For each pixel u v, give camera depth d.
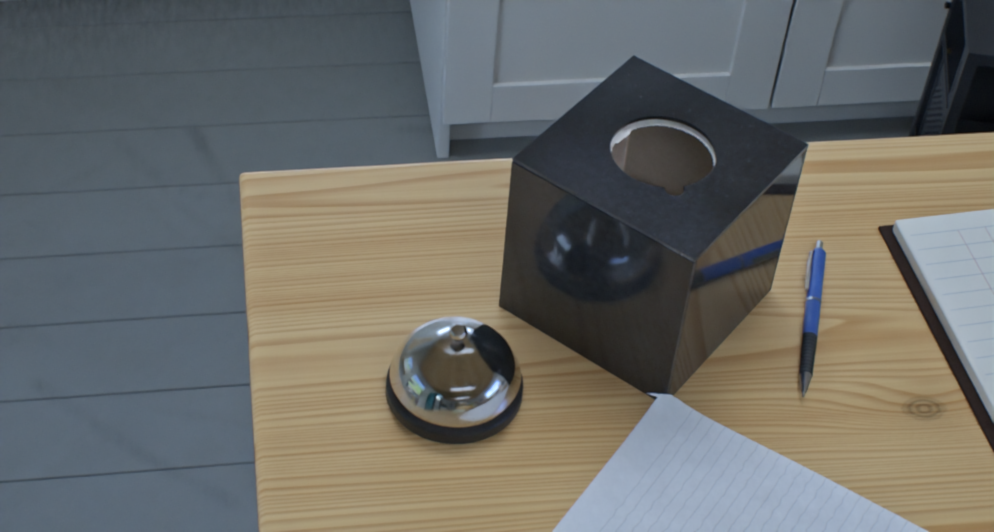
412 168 1.198
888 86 2.568
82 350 2.269
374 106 2.648
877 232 1.181
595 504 1.005
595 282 1.034
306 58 2.719
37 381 2.228
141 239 2.419
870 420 1.062
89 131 2.571
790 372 1.086
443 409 1.012
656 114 1.052
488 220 1.167
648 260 0.991
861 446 1.047
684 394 1.068
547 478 1.016
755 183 1.013
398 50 2.747
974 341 1.095
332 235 1.148
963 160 1.238
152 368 2.255
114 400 2.214
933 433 1.058
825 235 1.176
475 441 1.028
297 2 2.818
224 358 2.274
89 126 2.578
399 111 2.643
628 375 1.066
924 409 1.071
